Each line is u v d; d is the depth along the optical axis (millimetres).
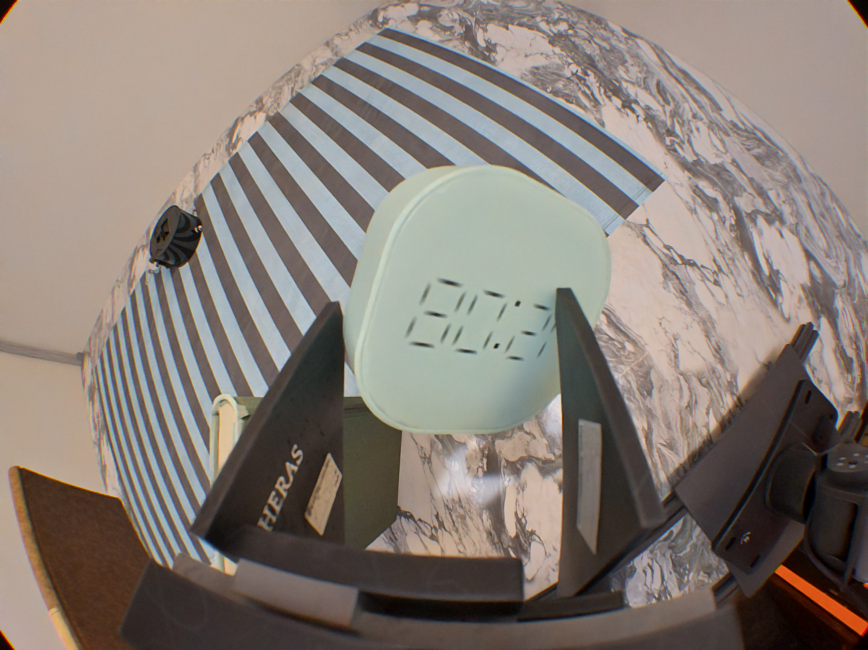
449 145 370
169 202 554
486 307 93
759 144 256
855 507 65
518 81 364
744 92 252
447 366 97
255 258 423
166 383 441
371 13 506
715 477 206
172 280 484
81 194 386
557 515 264
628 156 306
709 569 201
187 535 378
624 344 278
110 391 510
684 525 224
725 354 244
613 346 280
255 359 388
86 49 208
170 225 438
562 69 352
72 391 537
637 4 279
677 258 275
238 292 420
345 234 384
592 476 61
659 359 265
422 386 97
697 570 206
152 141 442
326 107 453
